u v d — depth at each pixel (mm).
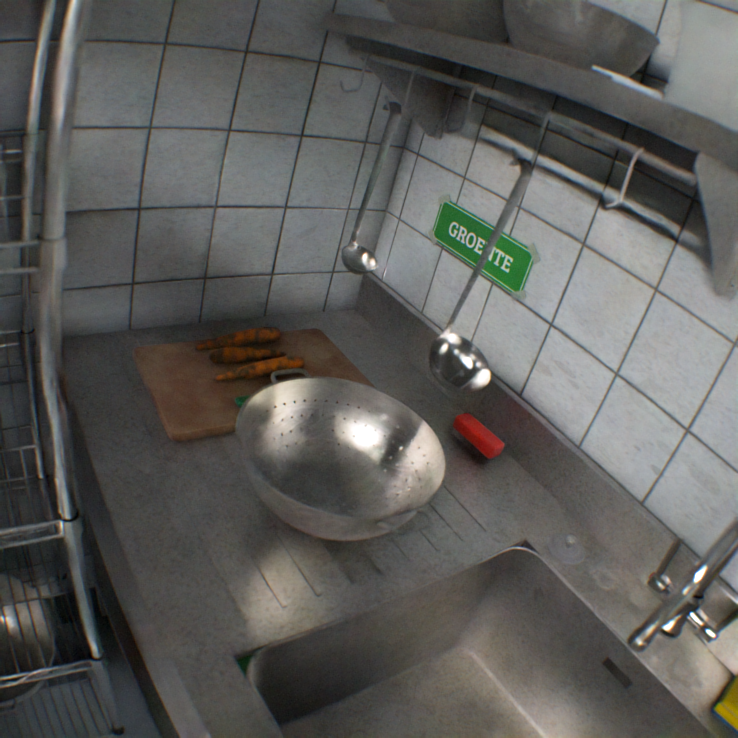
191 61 864
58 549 1242
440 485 757
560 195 923
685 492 801
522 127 961
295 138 1067
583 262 909
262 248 1173
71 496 629
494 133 1014
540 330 1000
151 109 877
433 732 844
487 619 958
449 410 1149
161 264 1062
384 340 1321
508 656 932
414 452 878
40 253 461
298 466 908
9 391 1002
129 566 665
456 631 961
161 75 850
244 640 627
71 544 666
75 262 953
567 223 922
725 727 622
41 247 458
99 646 813
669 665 715
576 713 814
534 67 598
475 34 803
